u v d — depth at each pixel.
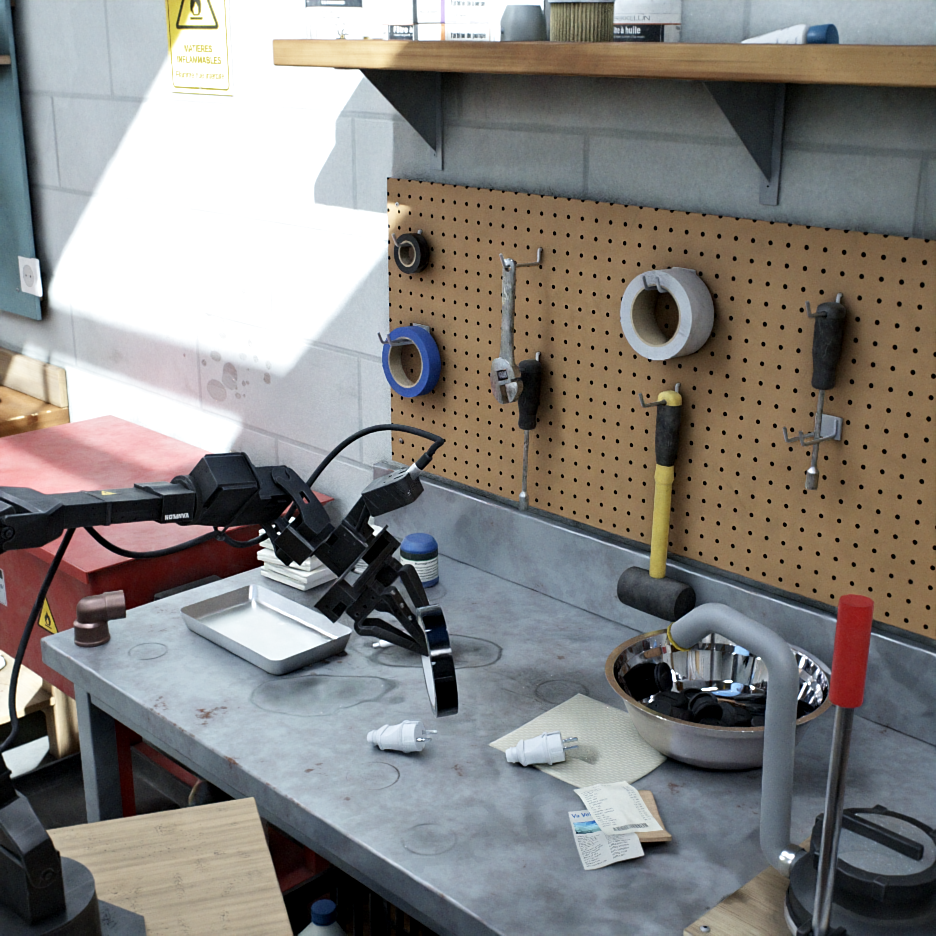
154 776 2.901
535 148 1.910
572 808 1.504
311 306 2.364
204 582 2.218
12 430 3.011
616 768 1.583
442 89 2.015
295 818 1.524
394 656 1.868
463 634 1.936
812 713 1.545
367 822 1.477
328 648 1.851
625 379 1.855
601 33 1.587
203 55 2.425
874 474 1.609
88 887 1.177
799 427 1.670
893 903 1.191
